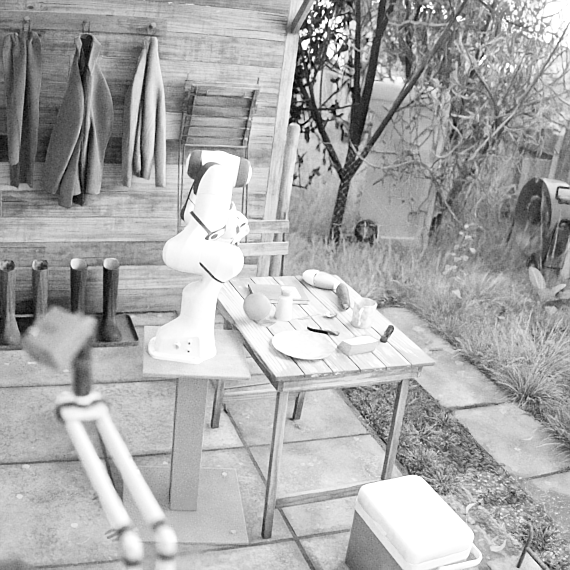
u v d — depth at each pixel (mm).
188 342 2379
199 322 2377
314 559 2528
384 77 5869
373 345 2529
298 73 5172
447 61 5239
